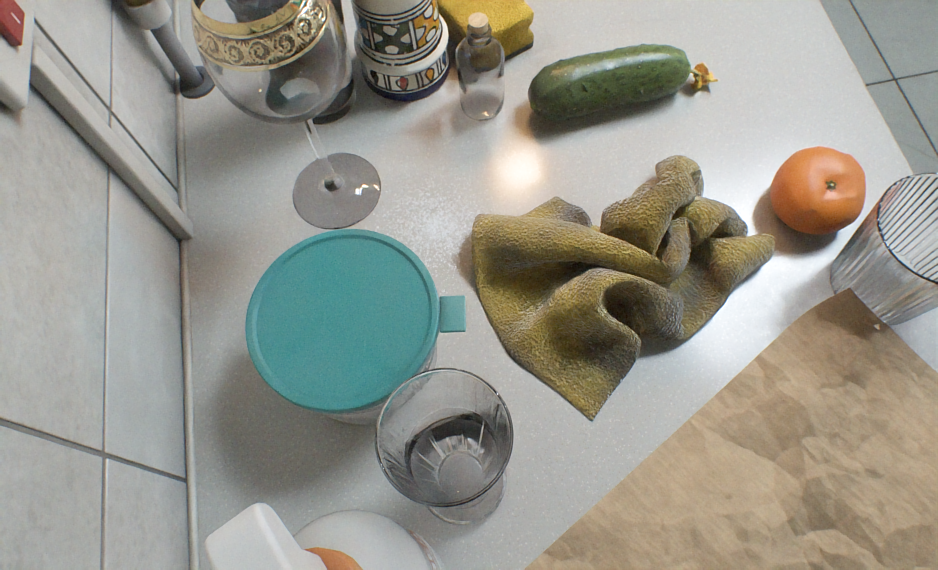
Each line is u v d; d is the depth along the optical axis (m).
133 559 0.396
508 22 0.592
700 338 0.514
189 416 0.506
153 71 0.586
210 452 0.498
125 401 0.426
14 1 0.361
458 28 0.601
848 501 0.462
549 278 0.532
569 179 0.575
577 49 0.630
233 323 0.538
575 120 0.598
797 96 0.597
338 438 0.498
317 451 0.495
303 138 0.605
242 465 0.494
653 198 0.502
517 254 0.512
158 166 0.556
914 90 1.650
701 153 0.579
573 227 0.503
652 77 0.568
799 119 0.587
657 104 0.601
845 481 0.467
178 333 0.528
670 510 0.465
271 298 0.453
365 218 0.570
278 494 0.484
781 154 0.574
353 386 0.426
